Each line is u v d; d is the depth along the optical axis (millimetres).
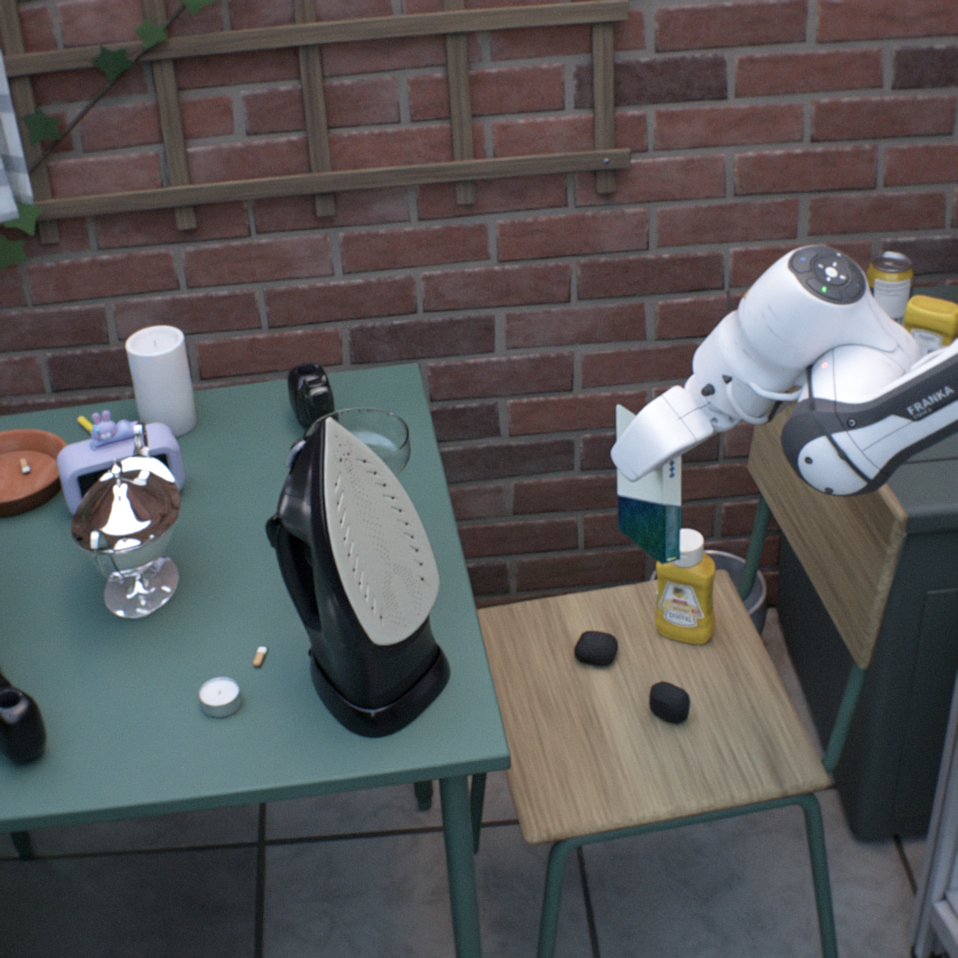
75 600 1675
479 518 2582
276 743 1485
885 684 2086
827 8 2147
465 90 2166
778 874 2240
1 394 2389
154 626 1633
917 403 1314
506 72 2169
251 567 1706
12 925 2228
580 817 1751
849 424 1350
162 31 2065
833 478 1379
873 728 2135
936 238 2359
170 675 1570
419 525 1471
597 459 2532
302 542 1501
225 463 1870
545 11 2102
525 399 2465
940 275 2397
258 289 2328
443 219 2289
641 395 2474
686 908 2201
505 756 1459
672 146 2249
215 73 2139
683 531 1921
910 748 2149
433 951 2165
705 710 1878
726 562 2580
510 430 2492
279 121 2184
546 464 2533
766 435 1934
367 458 1422
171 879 2295
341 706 1492
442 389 2441
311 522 1402
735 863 2263
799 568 2483
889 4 2149
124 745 1491
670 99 2208
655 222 2316
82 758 1479
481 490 2551
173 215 2249
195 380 2404
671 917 2190
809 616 2440
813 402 1377
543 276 2349
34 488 1835
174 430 1914
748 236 2337
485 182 2259
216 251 2287
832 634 2303
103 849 2347
